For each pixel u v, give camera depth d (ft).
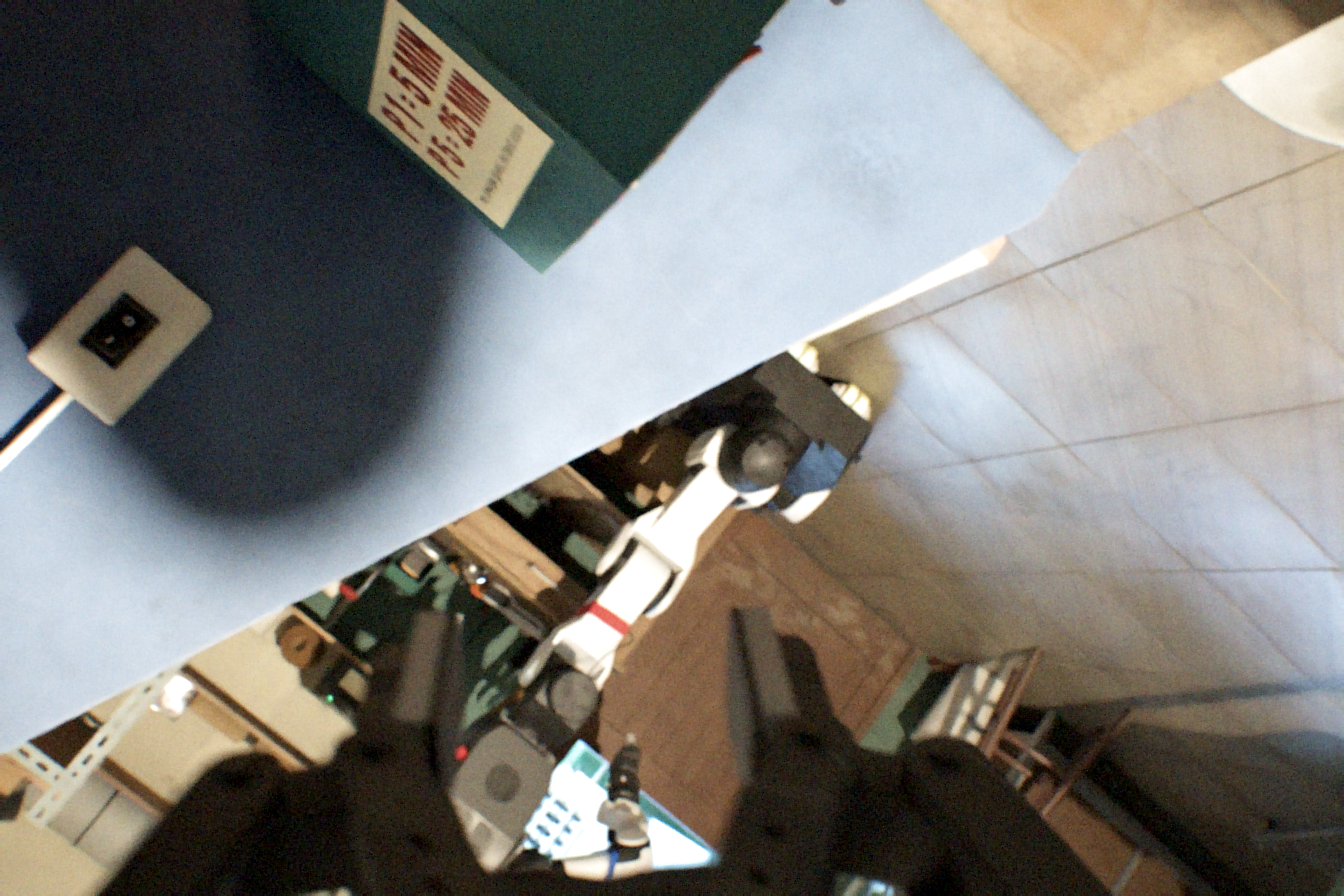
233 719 12.445
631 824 11.237
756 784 0.587
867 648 15.094
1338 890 7.681
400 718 0.664
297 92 2.190
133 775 12.697
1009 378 8.860
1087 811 13.952
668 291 2.355
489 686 13.783
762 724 0.674
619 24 1.785
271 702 13.134
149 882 0.547
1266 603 9.084
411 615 13.604
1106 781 14.061
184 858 0.561
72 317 1.994
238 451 2.118
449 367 2.229
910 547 12.710
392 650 0.750
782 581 14.851
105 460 2.059
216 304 2.126
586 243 2.317
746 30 1.840
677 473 12.451
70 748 9.026
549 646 10.598
